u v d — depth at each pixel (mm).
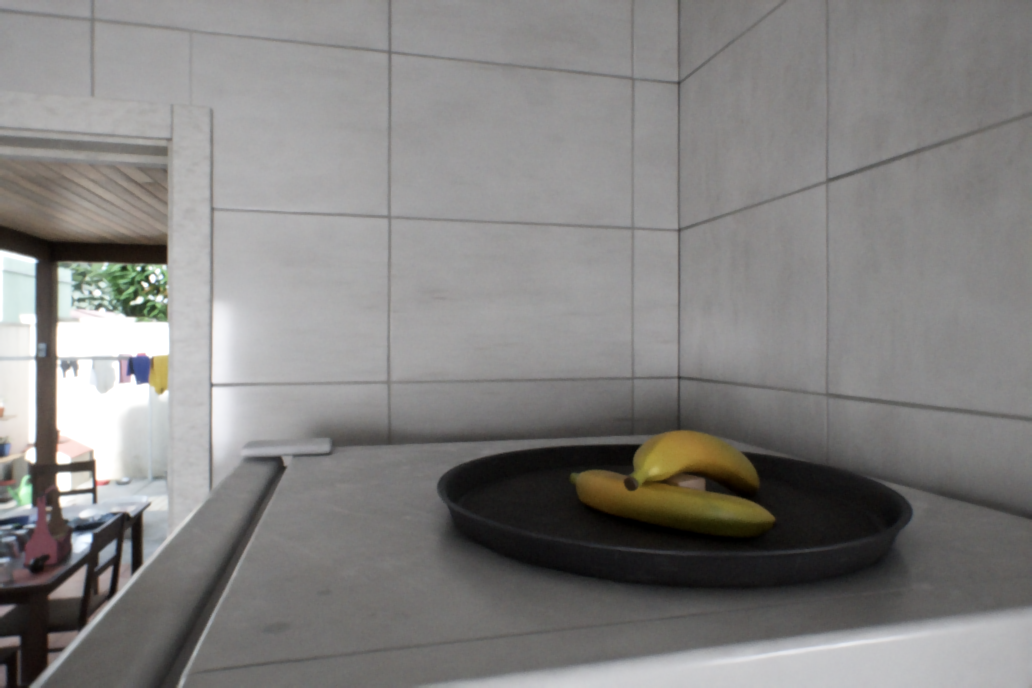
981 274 572
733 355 944
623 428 1076
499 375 1023
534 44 1038
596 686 267
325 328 958
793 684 291
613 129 1072
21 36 863
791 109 820
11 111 852
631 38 1080
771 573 350
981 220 572
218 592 388
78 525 3654
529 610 325
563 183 1050
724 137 967
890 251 668
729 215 956
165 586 366
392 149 983
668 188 1097
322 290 957
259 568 384
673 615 320
